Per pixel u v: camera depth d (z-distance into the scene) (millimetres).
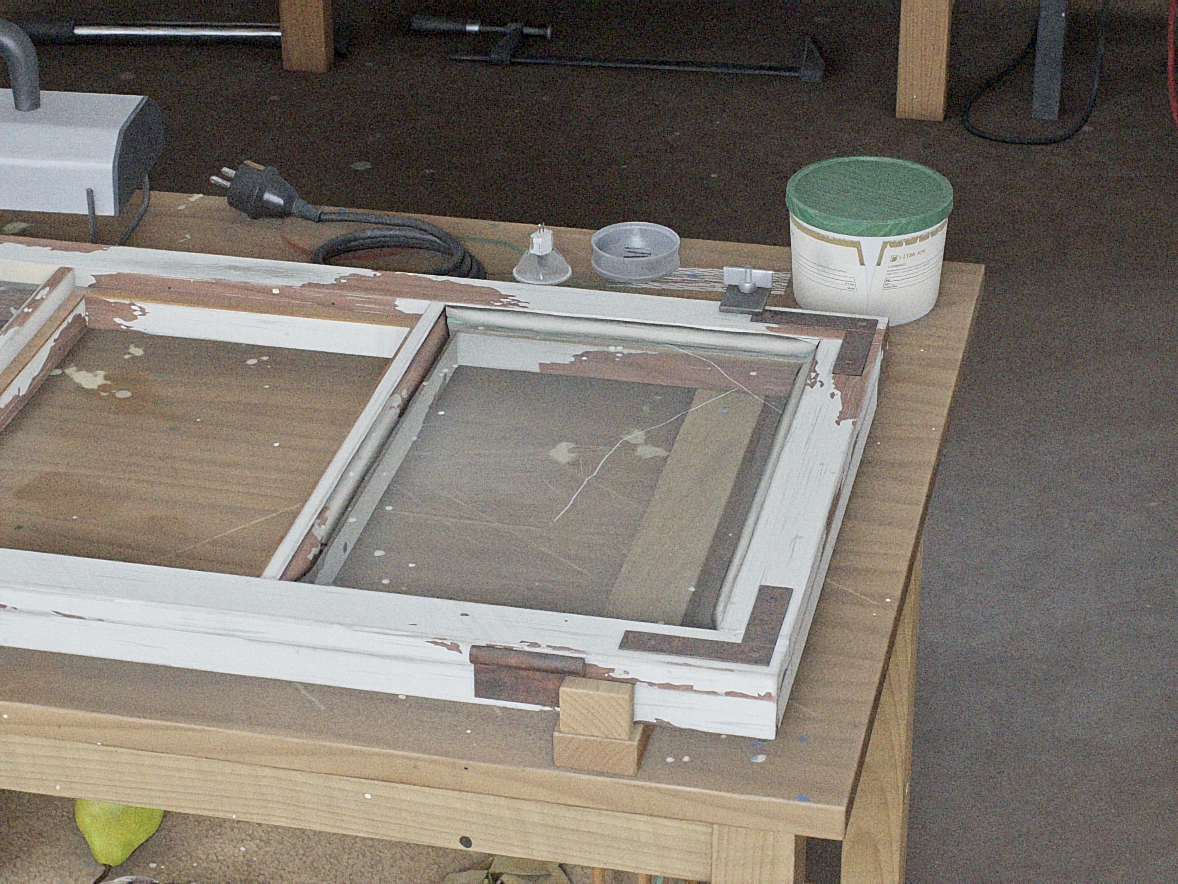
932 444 1846
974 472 3436
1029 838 2818
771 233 4014
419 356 1829
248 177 2127
